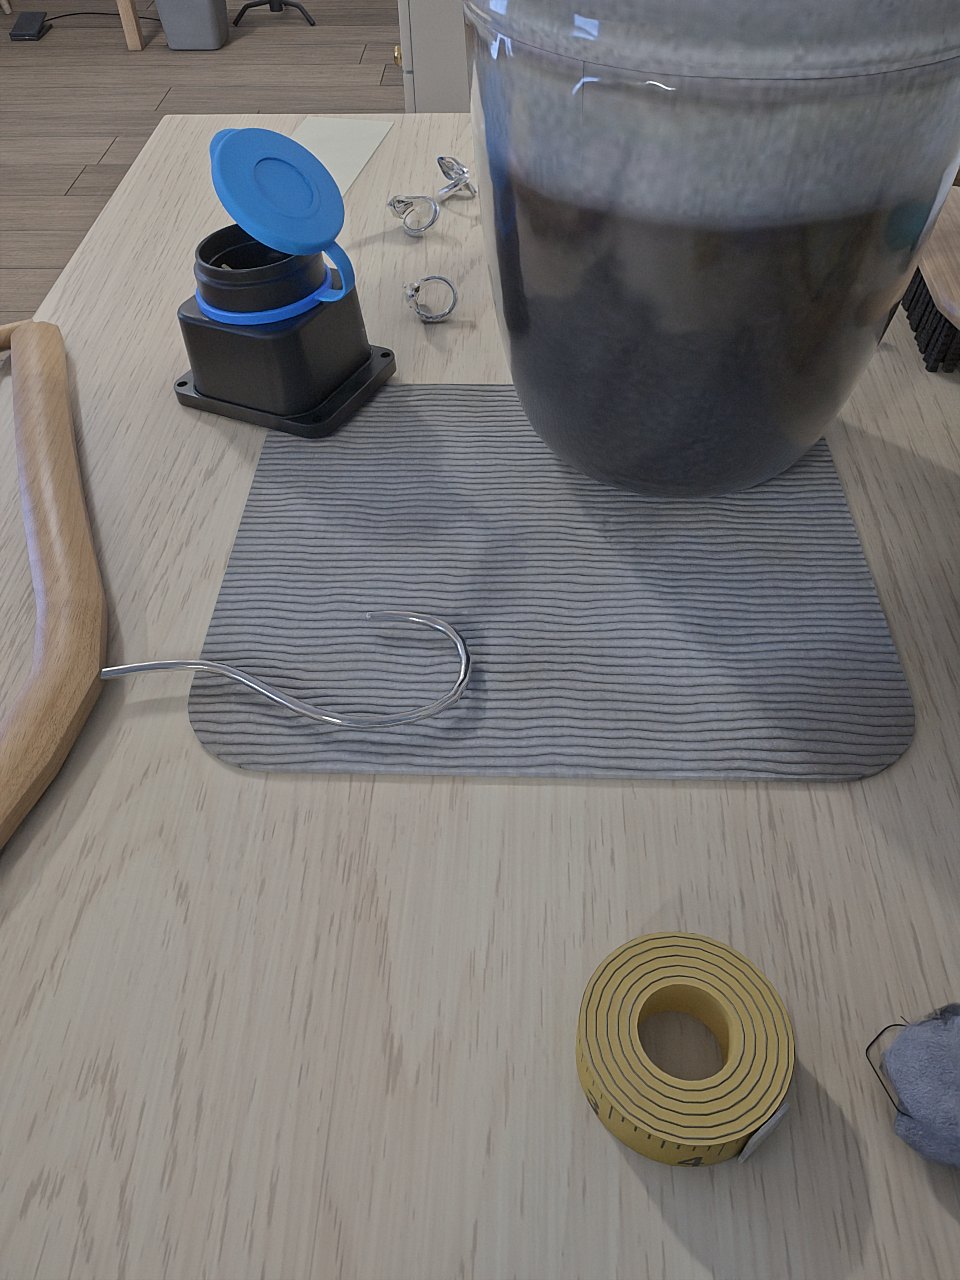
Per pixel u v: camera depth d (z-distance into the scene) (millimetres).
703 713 303
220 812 284
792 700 305
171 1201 217
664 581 342
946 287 414
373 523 365
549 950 254
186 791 289
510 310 328
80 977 252
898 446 394
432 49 1717
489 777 291
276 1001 247
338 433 402
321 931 259
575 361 315
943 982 247
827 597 335
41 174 2462
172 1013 245
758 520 362
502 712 304
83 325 467
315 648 323
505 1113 228
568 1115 227
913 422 405
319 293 384
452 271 496
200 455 397
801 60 230
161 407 421
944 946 253
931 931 256
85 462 396
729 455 331
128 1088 233
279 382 386
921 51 234
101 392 429
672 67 236
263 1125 227
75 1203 217
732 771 288
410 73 1751
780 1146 222
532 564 348
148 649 327
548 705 306
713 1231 211
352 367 413
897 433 400
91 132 2639
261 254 406
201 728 302
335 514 368
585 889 266
